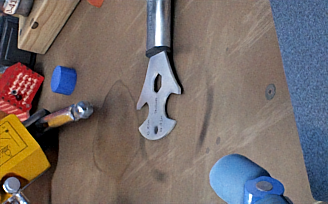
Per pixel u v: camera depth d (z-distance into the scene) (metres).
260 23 0.380
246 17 0.395
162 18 0.475
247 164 0.251
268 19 0.373
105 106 0.575
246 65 0.384
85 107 0.543
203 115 0.417
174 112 0.454
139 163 0.488
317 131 0.278
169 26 0.478
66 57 0.710
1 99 0.746
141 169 0.483
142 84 0.513
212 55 0.423
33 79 0.764
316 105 0.282
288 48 0.308
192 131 0.426
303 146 0.284
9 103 0.746
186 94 0.444
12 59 0.807
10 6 0.736
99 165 0.559
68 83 0.659
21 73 0.757
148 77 0.489
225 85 0.401
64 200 0.621
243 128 0.373
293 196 0.321
